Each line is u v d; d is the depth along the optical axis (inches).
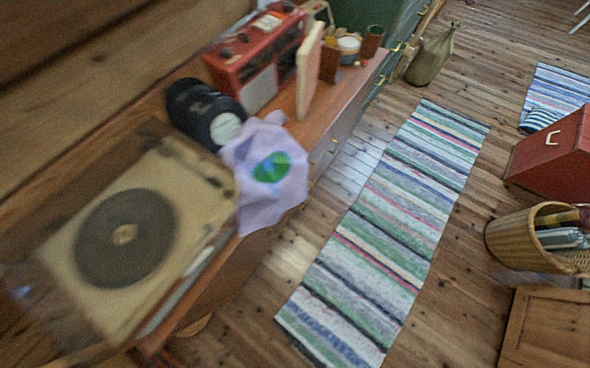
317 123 25.73
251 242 25.93
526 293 39.45
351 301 43.18
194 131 19.10
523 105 64.69
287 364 39.21
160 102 22.12
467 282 44.69
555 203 39.80
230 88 20.72
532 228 37.85
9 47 12.42
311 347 40.08
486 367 38.88
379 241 48.06
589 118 42.19
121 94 18.66
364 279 44.85
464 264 46.14
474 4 87.17
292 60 26.59
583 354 28.69
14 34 12.31
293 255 47.10
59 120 16.10
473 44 76.67
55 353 29.28
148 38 18.05
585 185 43.84
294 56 26.31
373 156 57.53
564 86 67.59
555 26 80.80
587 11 84.74
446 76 70.02
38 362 27.58
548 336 33.14
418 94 66.87
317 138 24.82
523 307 38.52
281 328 41.35
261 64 21.45
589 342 28.84
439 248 47.55
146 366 30.94
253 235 24.81
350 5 32.31
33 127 15.11
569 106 64.17
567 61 72.70
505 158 57.05
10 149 14.75
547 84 68.00
